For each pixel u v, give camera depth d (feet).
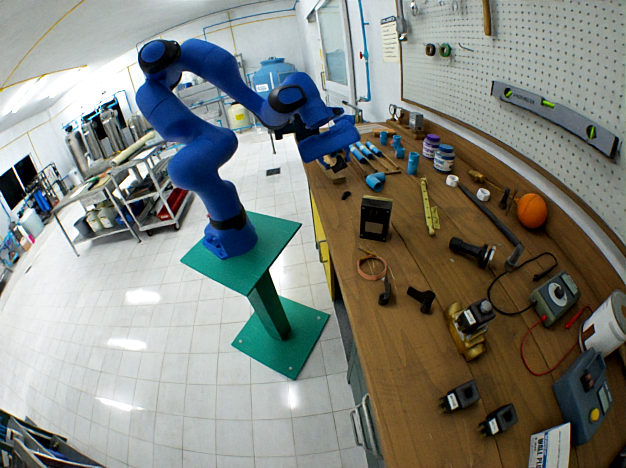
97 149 13.010
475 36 1.435
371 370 0.980
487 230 1.536
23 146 8.442
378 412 0.806
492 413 0.574
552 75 0.782
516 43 0.983
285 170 9.589
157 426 2.681
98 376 3.330
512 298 1.041
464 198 1.904
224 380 3.502
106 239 7.827
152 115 1.578
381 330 1.140
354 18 4.258
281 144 12.341
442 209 1.830
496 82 1.421
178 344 4.124
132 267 6.211
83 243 7.988
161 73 1.493
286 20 11.526
